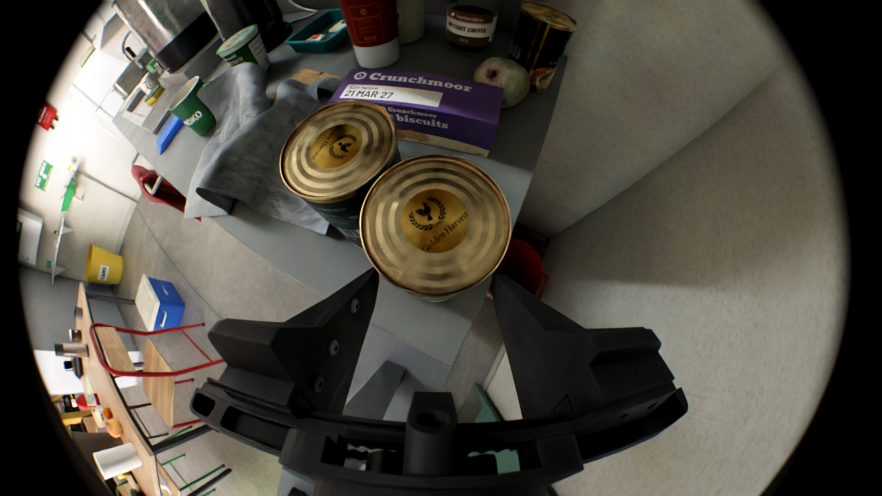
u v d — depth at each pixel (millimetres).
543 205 892
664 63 207
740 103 126
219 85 231
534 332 79
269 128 204
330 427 53
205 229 1200
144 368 580
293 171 129
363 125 134
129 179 1079
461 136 241
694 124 257
